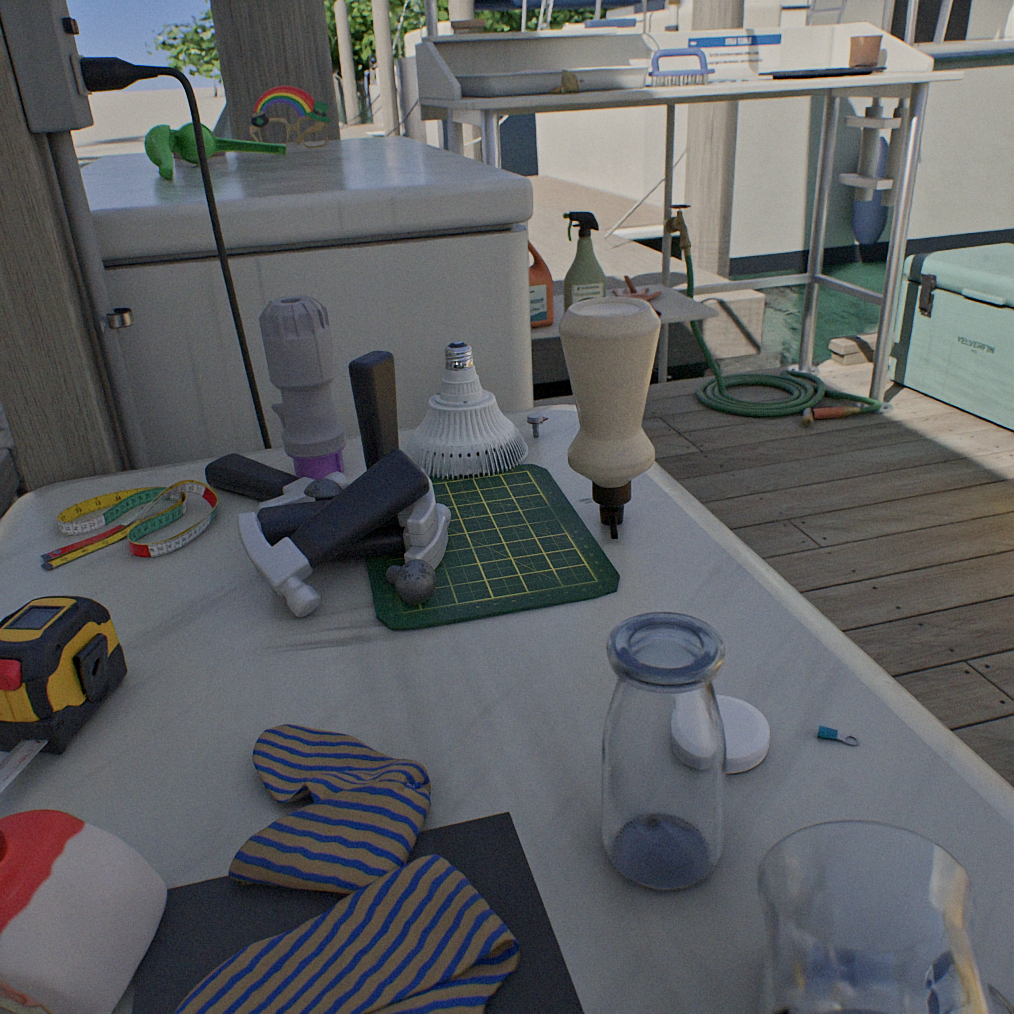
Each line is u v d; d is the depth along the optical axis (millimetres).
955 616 1674
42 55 776
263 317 775
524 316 1094
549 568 658
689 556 666
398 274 1026
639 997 357
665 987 360
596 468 669
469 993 354
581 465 676
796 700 513
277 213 965
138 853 397
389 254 1014
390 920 387
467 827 442
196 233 952
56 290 854
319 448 812
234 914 403
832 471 2276
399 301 1040
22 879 349
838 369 3002
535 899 402
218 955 384
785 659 548
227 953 385
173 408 1022
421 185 1002
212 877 425
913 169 2355
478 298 1063
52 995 343
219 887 417
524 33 2360
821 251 2809
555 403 2830
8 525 795
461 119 2244
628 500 703
